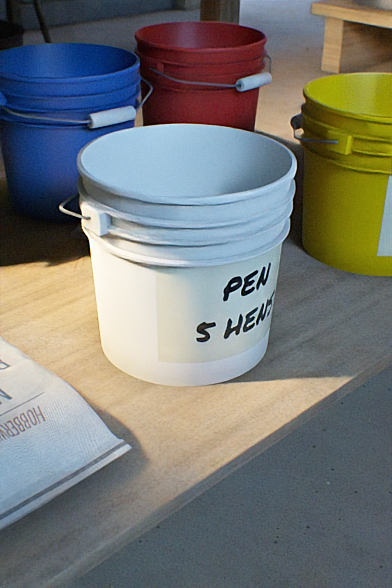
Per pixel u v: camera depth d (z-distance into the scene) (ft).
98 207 2.747
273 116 8.312
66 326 3.380
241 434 2.785
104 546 2.338
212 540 3.230
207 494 3.458
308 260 3.968
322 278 3.806
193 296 2.809
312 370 3.135
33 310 3.489
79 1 12.277
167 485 2.556
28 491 2.387
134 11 13.088
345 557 3.168
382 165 3.547
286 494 3.468
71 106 3.962
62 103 3.946
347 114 3.487
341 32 9.700
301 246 4.106
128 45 11.072
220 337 2.934
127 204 2.676
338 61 9.867
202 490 2.610
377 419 3.938
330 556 3.170
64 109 3.956
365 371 3.151
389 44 10.498
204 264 2.722
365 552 3.192
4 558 2.282
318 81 3.963
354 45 9.959
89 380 3.045
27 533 2.366
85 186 2.852
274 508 3.393
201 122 4.742
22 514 2.338
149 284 2.807
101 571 3.081
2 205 4.482
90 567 2.327
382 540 3.250
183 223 2.641
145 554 3.159
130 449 2.704
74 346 3.247
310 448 3.737
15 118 4.050
